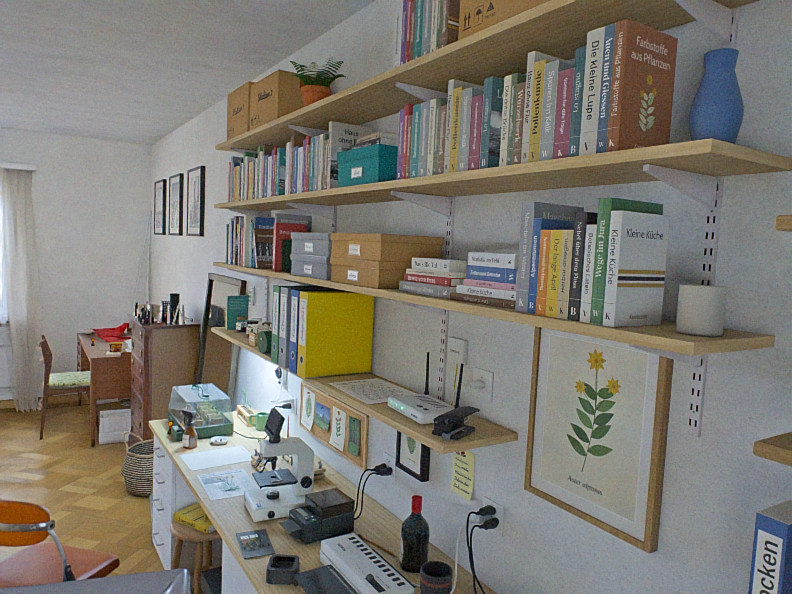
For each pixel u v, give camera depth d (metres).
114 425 4.966
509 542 1.687
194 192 4.628
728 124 0.994
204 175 4.442
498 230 1.720
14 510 1.937
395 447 2.200
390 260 1.801
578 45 1.374
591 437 1.417
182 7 2.470
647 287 1.136
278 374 3.104
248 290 3.553
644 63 1.099
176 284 5.292
